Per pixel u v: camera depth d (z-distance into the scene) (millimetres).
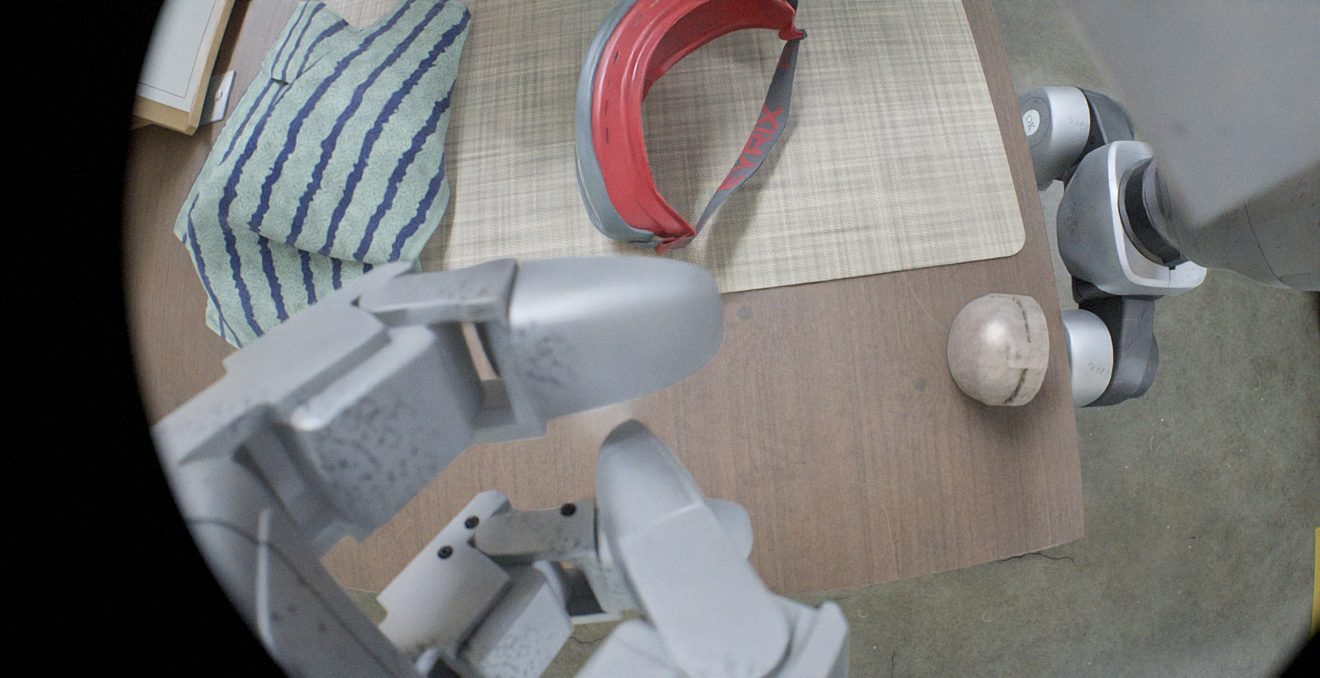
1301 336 1238
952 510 282
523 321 79
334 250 271
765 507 277
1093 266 457
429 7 310
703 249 306
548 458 275
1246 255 285
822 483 282
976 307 271
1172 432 1153
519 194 306
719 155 320
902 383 298
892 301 308
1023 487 288
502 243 299
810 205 316
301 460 62
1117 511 1102
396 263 89
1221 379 1193
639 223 255
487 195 304
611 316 82
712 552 70
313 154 254
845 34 345
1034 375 251
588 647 966
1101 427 1148
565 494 271
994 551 278
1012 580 1055
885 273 312
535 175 309
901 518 280
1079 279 491
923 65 344
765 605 62
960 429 294
